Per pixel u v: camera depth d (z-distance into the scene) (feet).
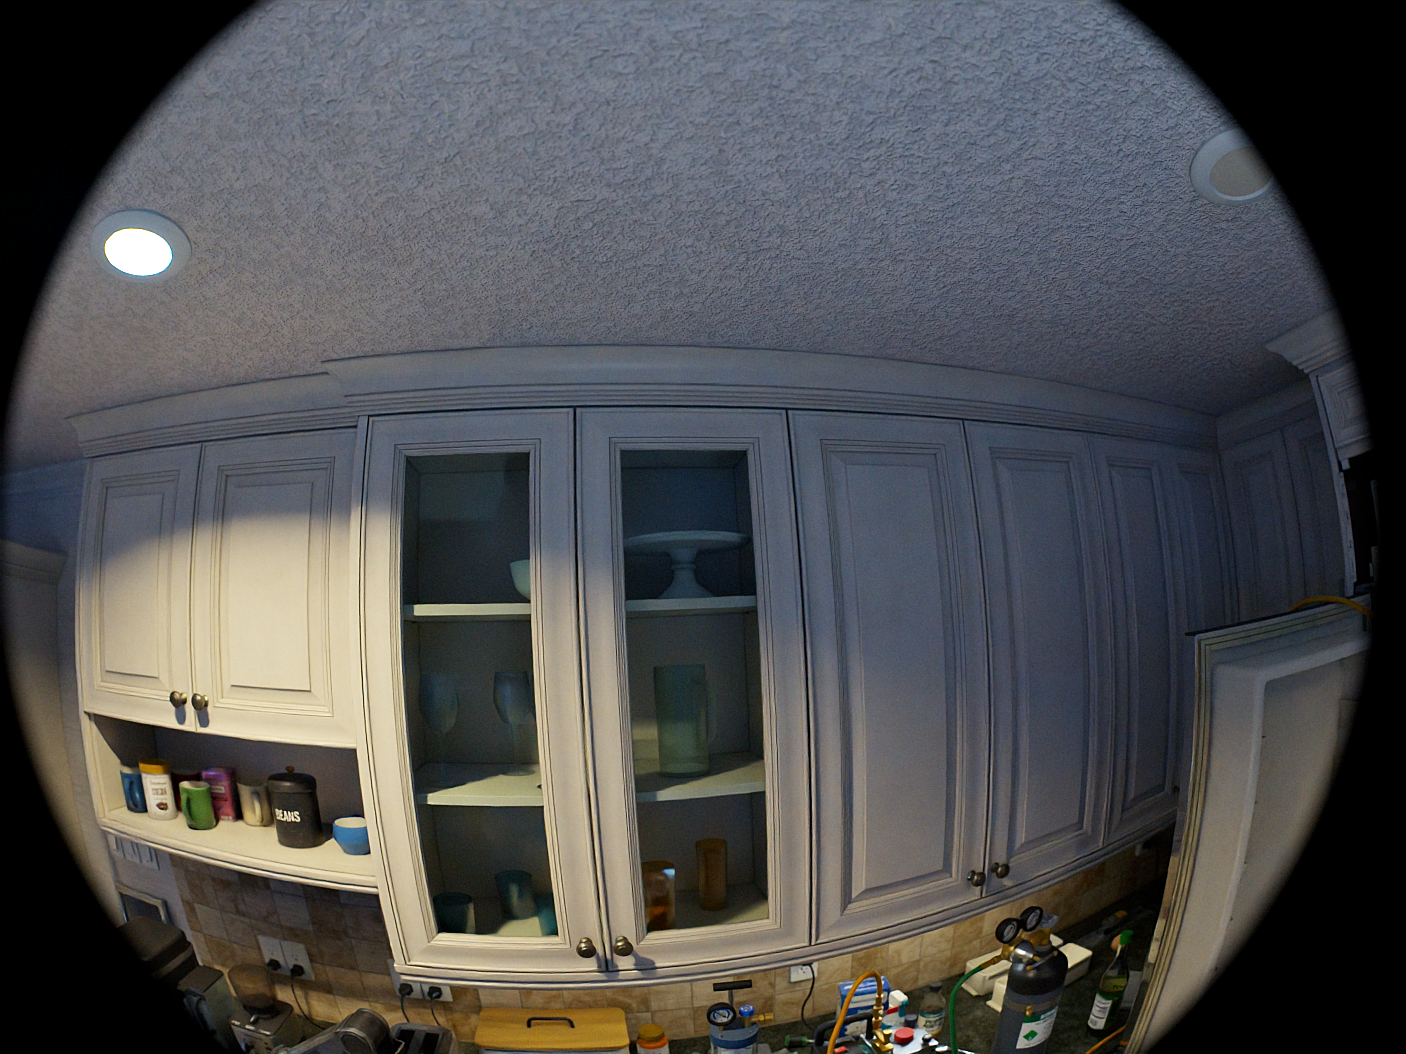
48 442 2.982
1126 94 1.191
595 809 3.057
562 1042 3.215
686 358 3.389
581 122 1.615
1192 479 4.235
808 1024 3.899
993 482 3.759
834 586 3.463
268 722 2.965
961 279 2.592
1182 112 1.155
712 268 2.569
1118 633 3.795
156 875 3.261
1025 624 3.648
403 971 2.682
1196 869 2.185
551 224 2.161
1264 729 2.195
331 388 3.216
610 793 3.100
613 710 3.169
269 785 3.109
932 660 3.495
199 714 2.868
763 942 3.072
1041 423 3.895
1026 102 1.386
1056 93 1.303
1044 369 3.586
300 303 2.376
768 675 3.336
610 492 3.350
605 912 2.960
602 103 1.537
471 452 3.293
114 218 1.284
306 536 3.181
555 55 1.308
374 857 2.801
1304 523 3.286
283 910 3.493
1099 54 1.064
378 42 1.098
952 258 2.419
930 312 2.944
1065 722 3.594
